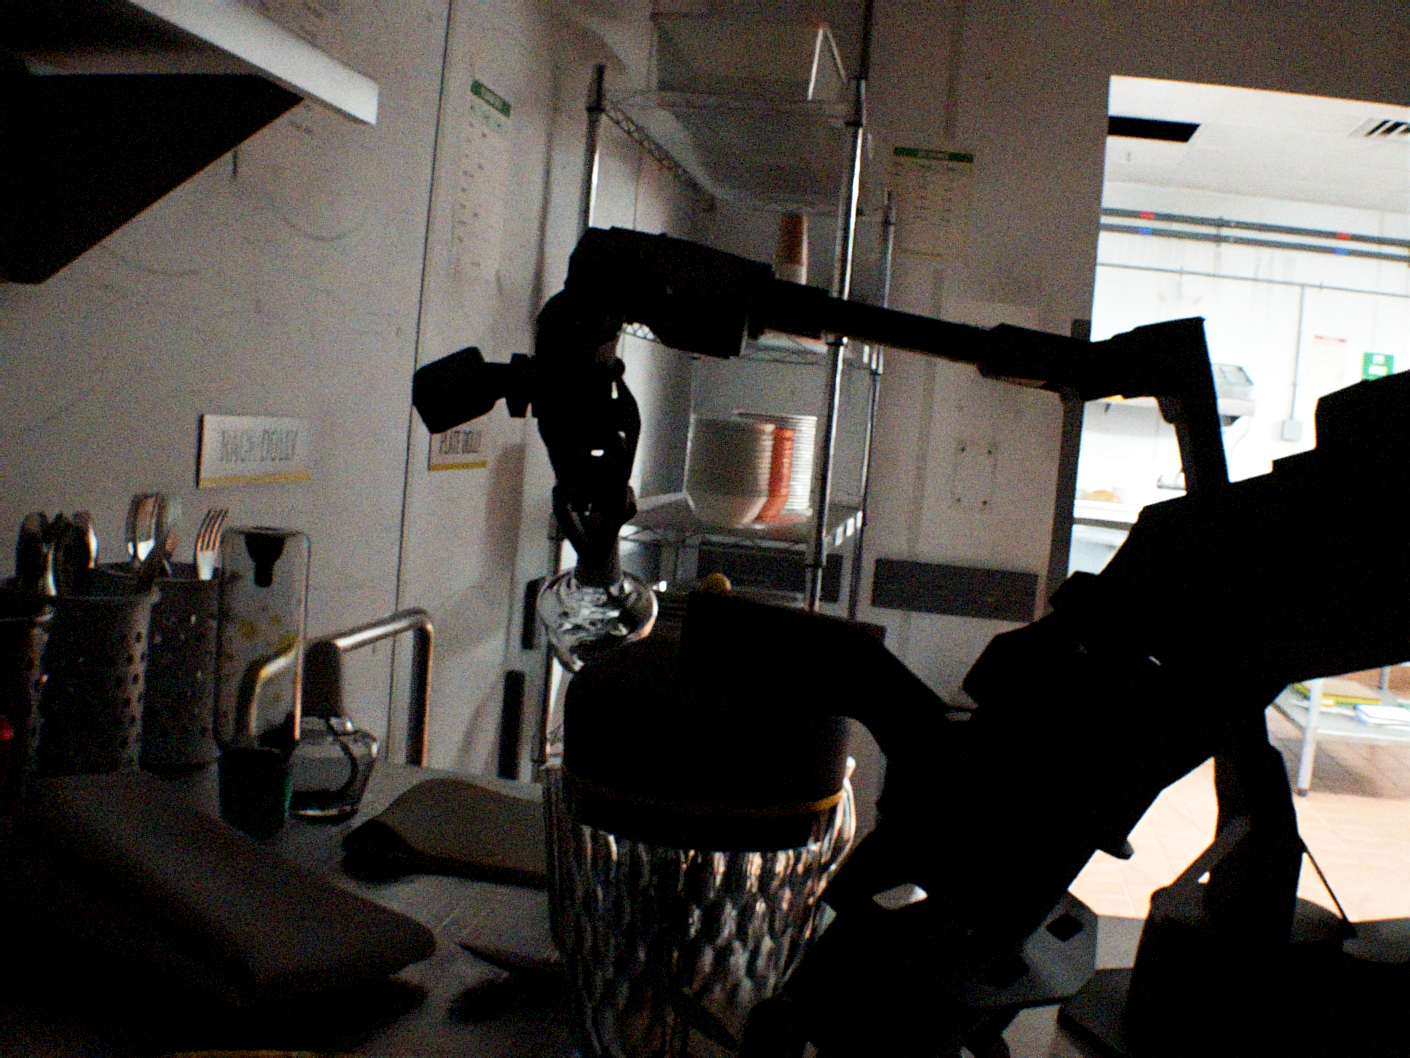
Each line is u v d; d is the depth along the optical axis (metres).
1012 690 0.378
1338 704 6.069
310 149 1.599
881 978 0.324
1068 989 0.366
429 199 1.982
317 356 1.688
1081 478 8.770
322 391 1.712
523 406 0.956
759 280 0.897
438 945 0.800
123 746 1.052
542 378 0.949
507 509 2.489
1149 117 6.823
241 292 1.487
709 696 0.576
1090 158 3.619
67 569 0.997
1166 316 8.658
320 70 1.009
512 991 0.746
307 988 0.666
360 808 1.049
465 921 0.842
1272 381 8.577
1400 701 6.090
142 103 1.080
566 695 0.616
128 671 0.992
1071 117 3.621
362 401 1.833
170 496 1.147
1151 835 4.752
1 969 0.686
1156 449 8.709
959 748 0.384
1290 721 5.711
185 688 1.102
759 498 2.641
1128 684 0.355
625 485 0.931
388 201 1.842
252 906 0.706
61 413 1.193
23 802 0.743
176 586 1.083
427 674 1.794
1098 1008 0.928
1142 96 6.435
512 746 2.209
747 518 2.656
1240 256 8.568
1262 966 0.850
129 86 1.082
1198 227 8.600
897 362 3.725
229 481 1.500
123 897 0.697
